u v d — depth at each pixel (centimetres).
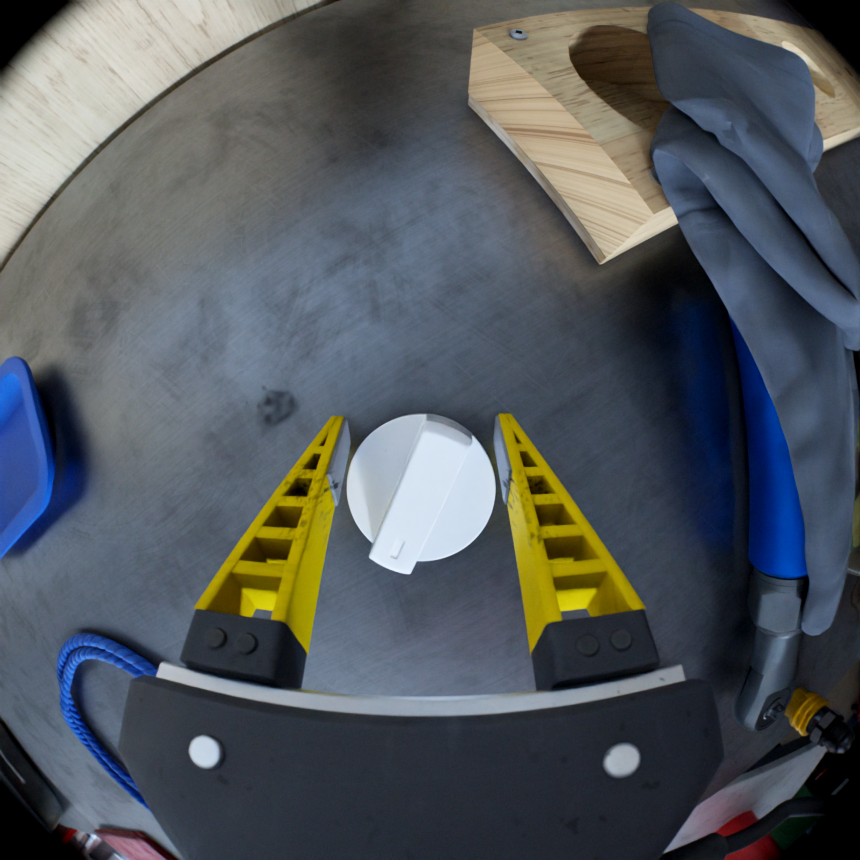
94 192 13.9
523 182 13.6
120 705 14.4
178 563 14.1
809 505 8.5
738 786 27.5
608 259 13.3
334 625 14.1
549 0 13.3
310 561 8.6
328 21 13.5
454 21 13.4
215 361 13.9
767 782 27.5
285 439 13.9
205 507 14.0
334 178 13.7
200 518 14.1
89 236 13.9
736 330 12.0
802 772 27.4
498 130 13.2
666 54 7.8
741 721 11.5
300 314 13.8
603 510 13.8
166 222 13.8
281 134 13.7
